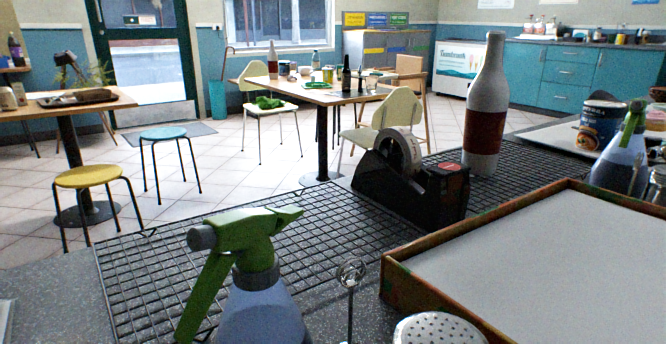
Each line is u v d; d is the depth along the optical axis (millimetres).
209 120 4876
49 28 3824
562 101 4939
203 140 4107
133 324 434
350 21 5771
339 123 4146
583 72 4676
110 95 2337
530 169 882
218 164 3459
